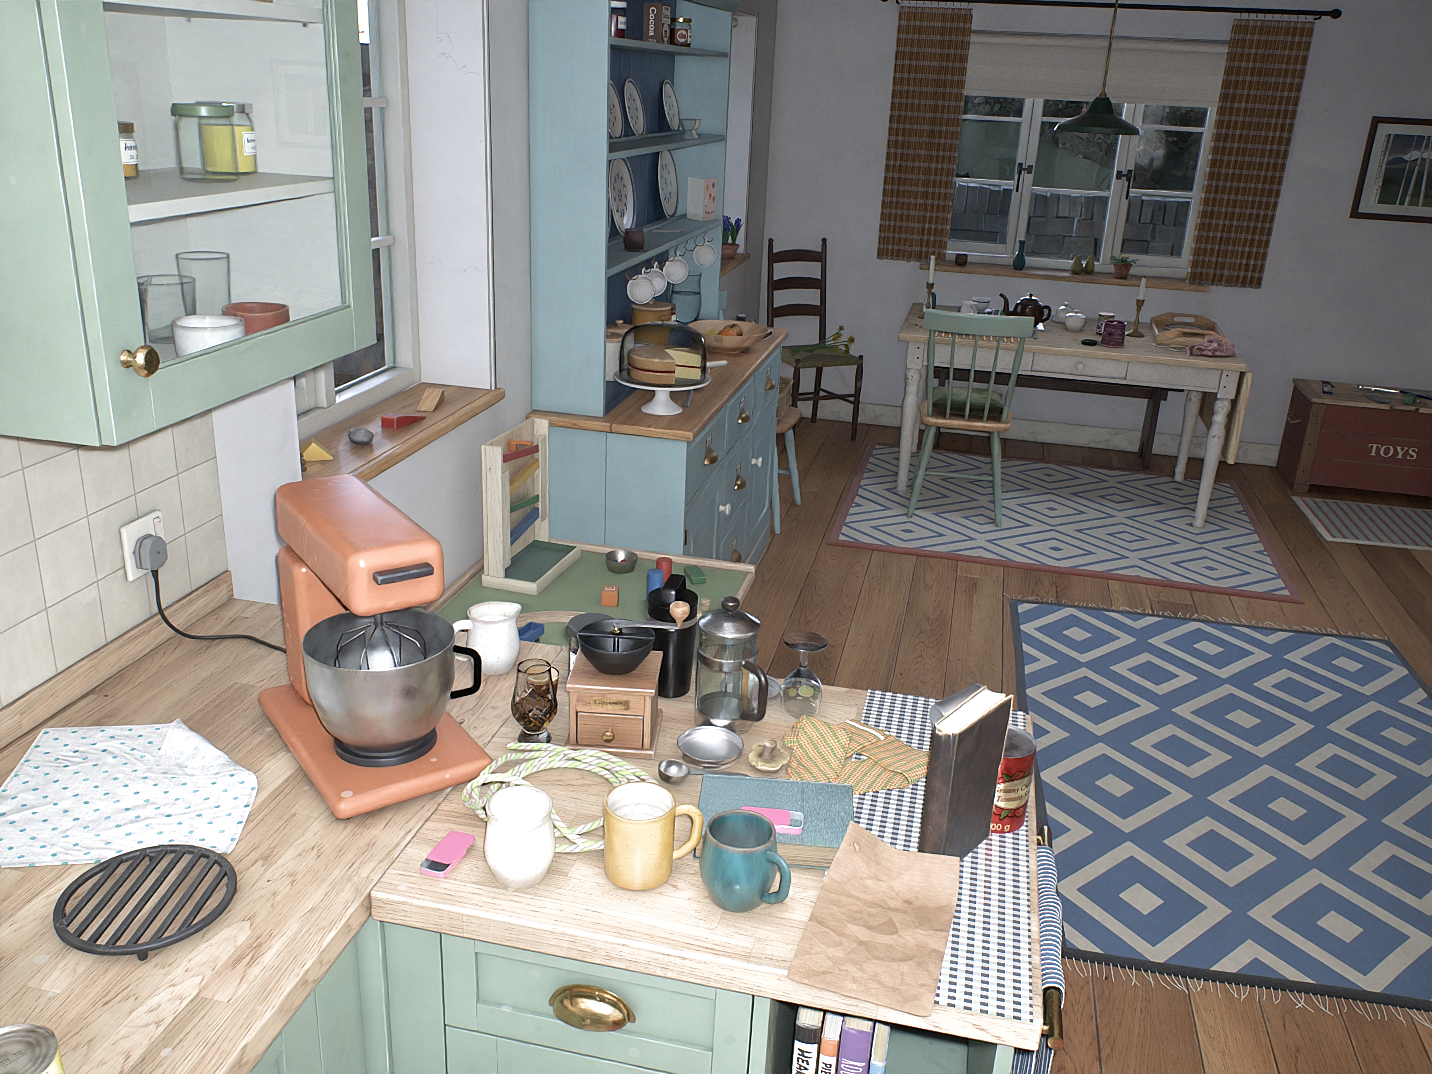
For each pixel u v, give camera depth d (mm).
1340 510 5664
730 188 5975
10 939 1245
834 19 6072
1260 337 6134
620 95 3776
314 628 1545
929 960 1277
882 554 4871
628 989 1358
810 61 6165
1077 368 5182
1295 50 5566
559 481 3398
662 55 4173
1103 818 3159
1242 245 5913
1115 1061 2373
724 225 5761
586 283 3214
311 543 1493
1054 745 3498
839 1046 1443
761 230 6429
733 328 4223
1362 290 5955
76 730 1628
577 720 1625
